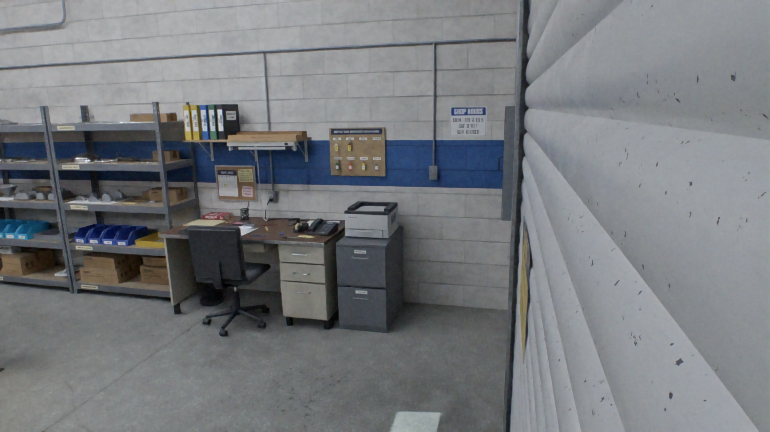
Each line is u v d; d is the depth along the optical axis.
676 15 0.164
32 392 3.060
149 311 4.317
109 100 4.741
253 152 4.481
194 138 4.239
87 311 4.331
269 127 4.373
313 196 4.430
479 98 3.895
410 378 3.183
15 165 4.602
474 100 3.908
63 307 4.426
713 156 0.153
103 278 4.693
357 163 4.240
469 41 3.800
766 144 0.131
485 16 3.752
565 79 0.483
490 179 4.012
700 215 0.144
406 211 4.247
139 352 3.576
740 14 0.119
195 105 4.167
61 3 4.641
